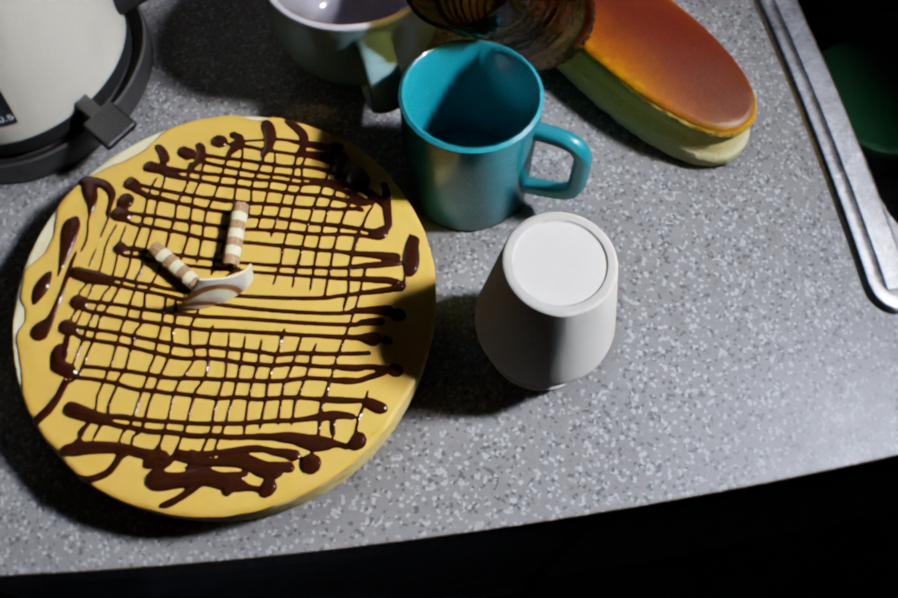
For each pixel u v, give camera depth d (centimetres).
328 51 53.2
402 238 51.0
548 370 45.8
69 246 50.5
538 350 44.3
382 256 50.4
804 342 53.0
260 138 53.7
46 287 49.4
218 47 61.5
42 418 46.2
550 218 43.3
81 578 49.3
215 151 53.3
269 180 52.4
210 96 59.7
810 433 50.7
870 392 51.8
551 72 60.8
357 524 48.4
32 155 55.7
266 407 46.9
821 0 84.2
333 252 50.5
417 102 52.3
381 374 47.7
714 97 54.8
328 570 79.6
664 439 50.5
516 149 48.3
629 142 58.6
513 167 50.0
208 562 47.6
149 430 46.2
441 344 52.7
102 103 57.1
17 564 46.8
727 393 51.7
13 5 46.3
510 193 52.9
